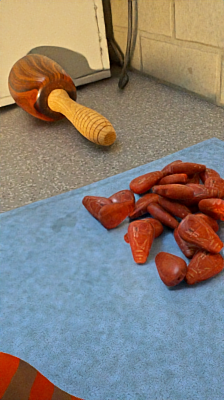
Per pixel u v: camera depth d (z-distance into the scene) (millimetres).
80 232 335
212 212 302
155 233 309
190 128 493
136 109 574
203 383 209
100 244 318
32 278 294
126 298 266
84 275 290
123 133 506
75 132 529
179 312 251
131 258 299
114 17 738
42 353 238
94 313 259
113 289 275
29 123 578
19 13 583
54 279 291
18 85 540
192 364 219
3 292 286
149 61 678
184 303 257
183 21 555
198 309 251
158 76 668
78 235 332
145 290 270
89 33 648
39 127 560
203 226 273
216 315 245
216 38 505
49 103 530
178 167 357
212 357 221
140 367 222
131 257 300
